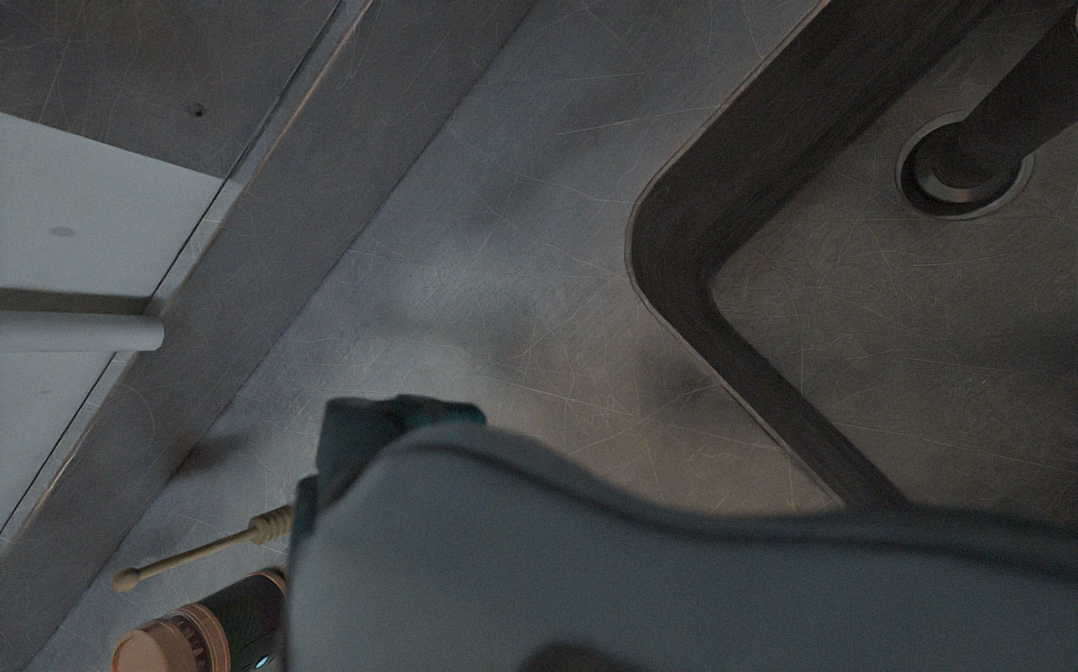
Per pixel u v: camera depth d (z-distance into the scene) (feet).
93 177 0.743
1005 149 1.102
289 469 1.210
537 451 0.179
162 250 0.907
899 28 1.073
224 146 0.825
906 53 1.248
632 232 0.903
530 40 0.969
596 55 0.915
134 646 0.976
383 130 0.954
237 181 0.864
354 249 1.140
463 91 1.011
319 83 0.801
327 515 0.181
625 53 0.893
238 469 1.284
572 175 0.930
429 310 1.054
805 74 0.933
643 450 0.868
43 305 0.841
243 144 0.844
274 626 1.128
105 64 0.643
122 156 0.747
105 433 1.085
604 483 0.166
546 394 0.943
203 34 0.687
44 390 0.969
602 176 0.906
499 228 0.990
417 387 1.063
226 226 0.889
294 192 0.929
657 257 1.080
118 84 0.668
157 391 1.092
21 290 0.799
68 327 0.808
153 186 0.810
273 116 0.831
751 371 1.257
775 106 0.959
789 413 1.151
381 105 0.908
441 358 1.040
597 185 0.910
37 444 1.060
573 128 0.931
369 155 0.978
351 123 0.896
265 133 0.838
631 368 0.879
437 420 0.388
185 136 0.773
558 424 0.933
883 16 0.962
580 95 0.926
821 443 1.155
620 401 0.886
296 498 0.323
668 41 0.863
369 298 1.120
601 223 0.906
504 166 0.988
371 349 1.115
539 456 0.174
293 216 0.970
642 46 0.881
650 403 0.865
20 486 1.120
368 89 0.866
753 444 0.798
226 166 0.854
